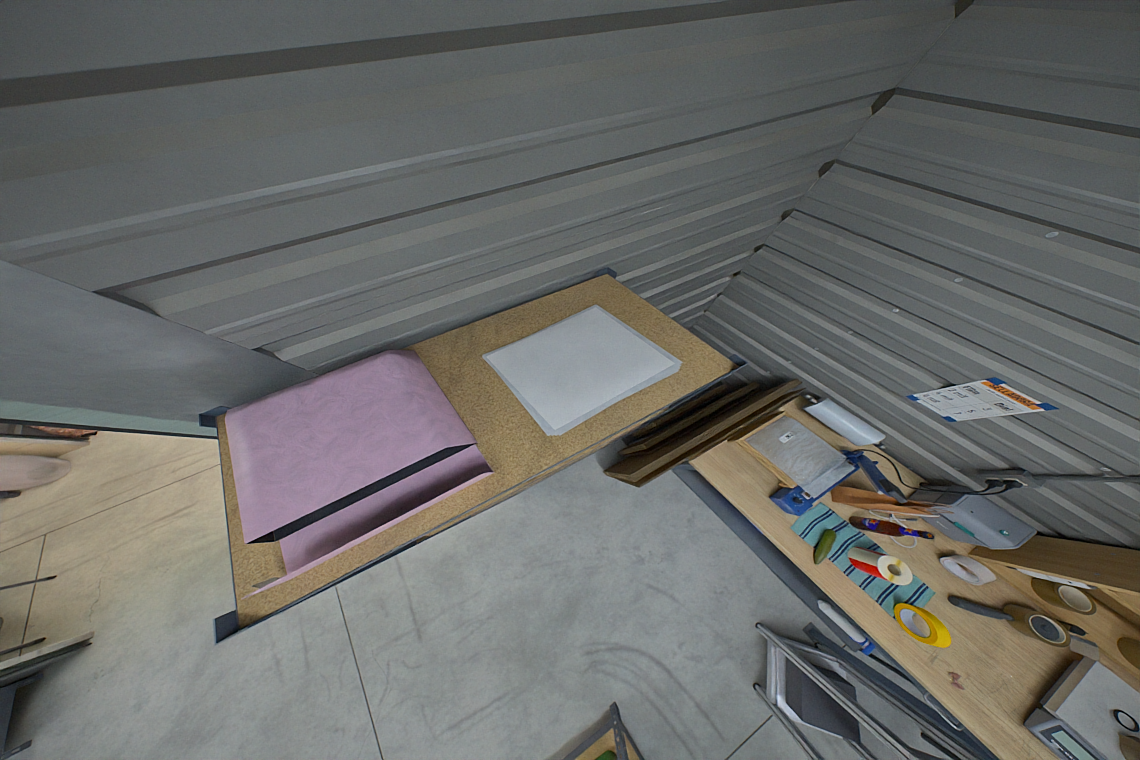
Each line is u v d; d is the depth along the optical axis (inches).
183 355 15.01
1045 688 30.74
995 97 20.54
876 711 51.72
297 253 13.87
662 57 13.67
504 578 63.95
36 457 75.97
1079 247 21.99
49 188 8.61
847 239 32.84
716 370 19.74
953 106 22.40
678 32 13.27
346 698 54.16
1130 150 18.49
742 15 13.92
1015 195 22.37
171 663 57.44
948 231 26.18
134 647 58.92
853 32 17.19
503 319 22.94
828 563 37.32
